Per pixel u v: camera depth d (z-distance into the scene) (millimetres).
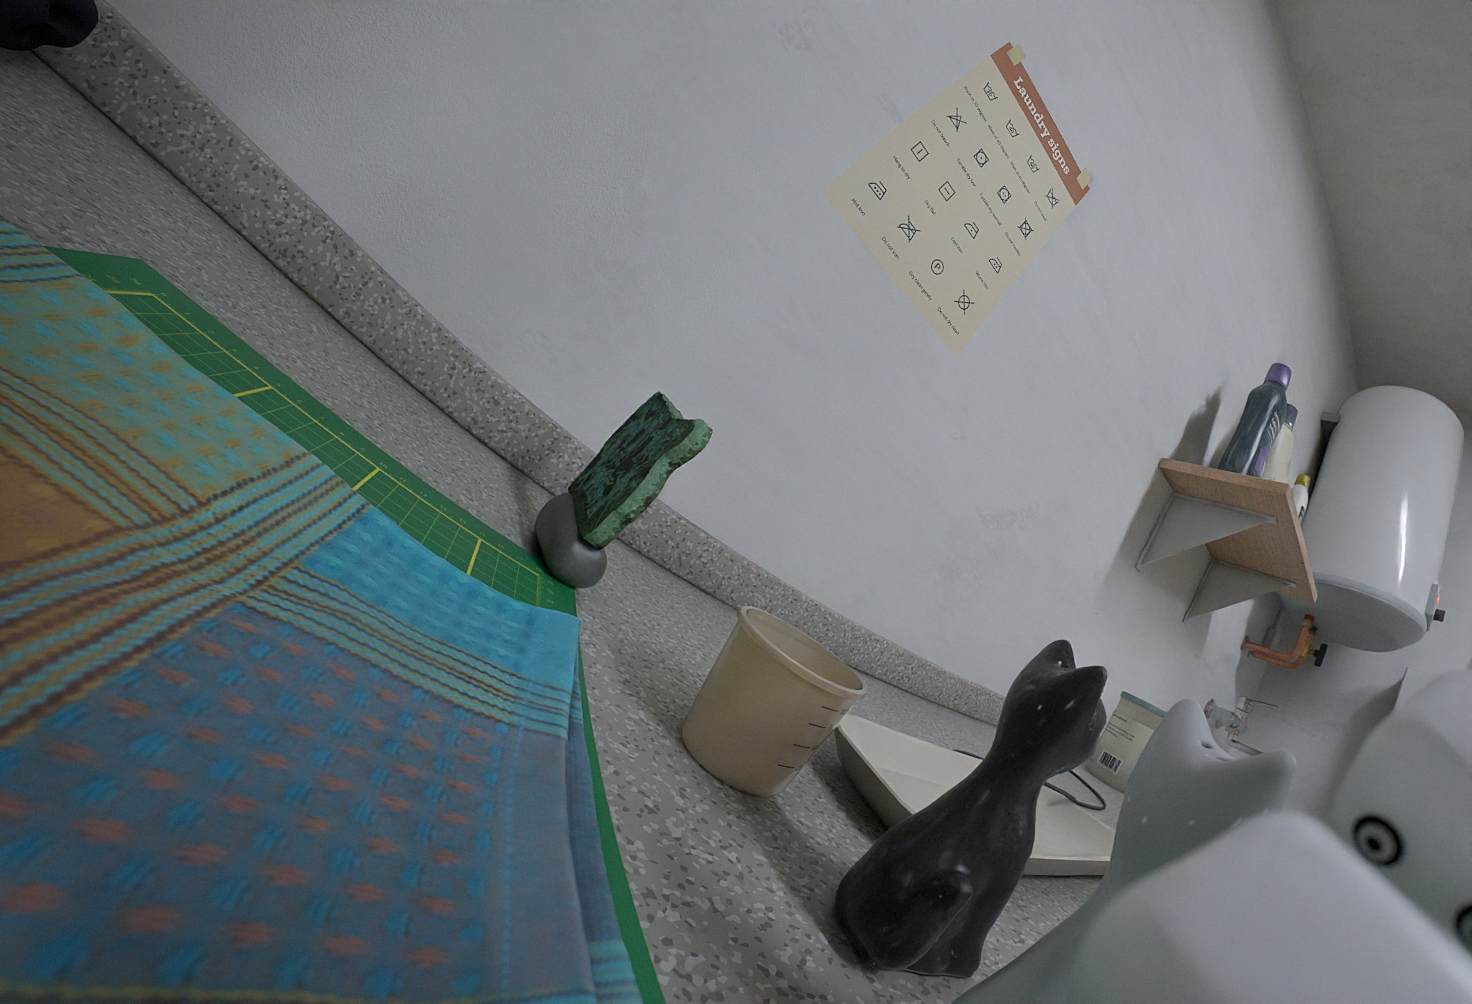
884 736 272
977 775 142
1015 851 130
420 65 195
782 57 376
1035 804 142
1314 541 1333
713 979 70
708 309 368
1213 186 926
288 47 138
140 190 82
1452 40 952
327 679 50
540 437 274
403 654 70
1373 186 1373
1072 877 245
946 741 415
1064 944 77
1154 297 812
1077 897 219
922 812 137
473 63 218
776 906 106
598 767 107
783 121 388
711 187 356
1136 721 663
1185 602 1030
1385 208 1403
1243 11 986
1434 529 1222
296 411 103
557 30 252
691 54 324
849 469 474
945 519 563
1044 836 282
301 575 61
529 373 278
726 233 370
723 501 390
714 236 364
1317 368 1534
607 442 250
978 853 126
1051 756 141
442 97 209
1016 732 144
